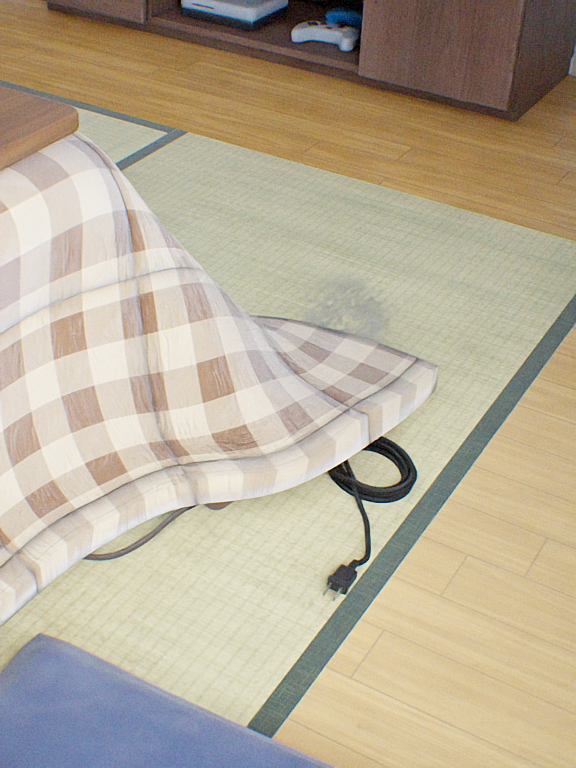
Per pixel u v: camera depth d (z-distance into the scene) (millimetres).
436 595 1234
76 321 1220
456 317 1695
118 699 1036
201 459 1307
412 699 1118
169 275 1278
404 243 1875
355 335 1642
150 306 1258
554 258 1855
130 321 1247
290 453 1327
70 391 1254
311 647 1167
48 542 1204
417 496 1365
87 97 2330
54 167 1168
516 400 1531
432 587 1243
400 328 1665
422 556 1282
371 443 1434
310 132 2228
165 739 995
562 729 1095
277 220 1923
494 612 1217
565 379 1576
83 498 1259
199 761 977
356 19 2569
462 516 1339
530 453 1440
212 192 1999
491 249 1871
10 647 1151
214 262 1800
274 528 1310
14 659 1105
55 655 1082
